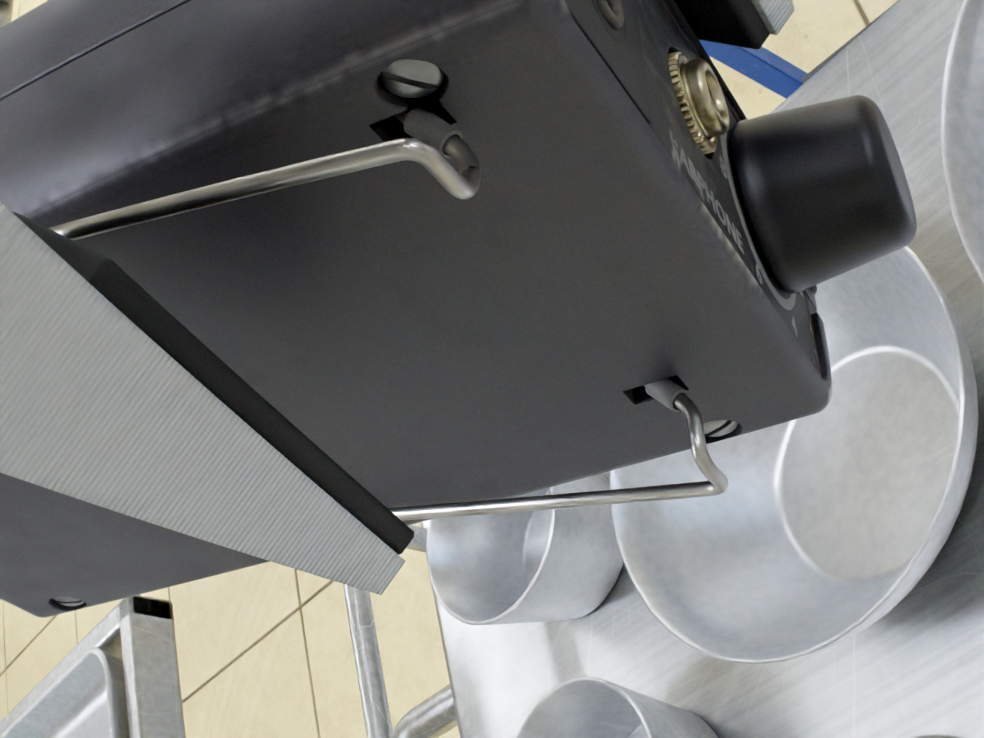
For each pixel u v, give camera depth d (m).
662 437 0.125
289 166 0.084
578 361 0.113
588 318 0.108
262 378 0.114
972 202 0.355
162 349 0.081
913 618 0.405
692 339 0.111
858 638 0.418
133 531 0.137
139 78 0.092
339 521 0.094
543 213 0.097
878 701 0.407
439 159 0.081
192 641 2.562
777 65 1.340
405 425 0.121
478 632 0.555
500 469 0.129
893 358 0.429
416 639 2.051
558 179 0.094
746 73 1.335
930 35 0.448
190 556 0.142
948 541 0.402
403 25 0.083
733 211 0.110
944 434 0.408
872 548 0.419
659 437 0.125
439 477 0.129
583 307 0.107
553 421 0.121
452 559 0.524
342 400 0.117
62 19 0.101
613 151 0.092
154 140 0.090
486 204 0.096
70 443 0.079
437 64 0.084
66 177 0.093
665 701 0.472
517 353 0.112
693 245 0.101
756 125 0.114
